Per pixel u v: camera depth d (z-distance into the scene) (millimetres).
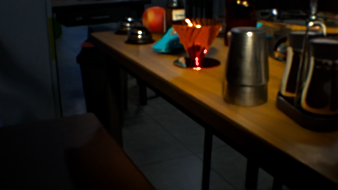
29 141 1090
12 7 1426
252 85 568
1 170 924
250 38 552
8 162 965
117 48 989
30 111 1615
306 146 448
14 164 956
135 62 856
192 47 788
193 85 681
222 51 942
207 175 1377
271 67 797
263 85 579
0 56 1385
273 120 526
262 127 504
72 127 1189
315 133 482
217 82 697
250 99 575
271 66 805
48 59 1728
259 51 559
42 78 1691
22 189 844
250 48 555
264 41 561
